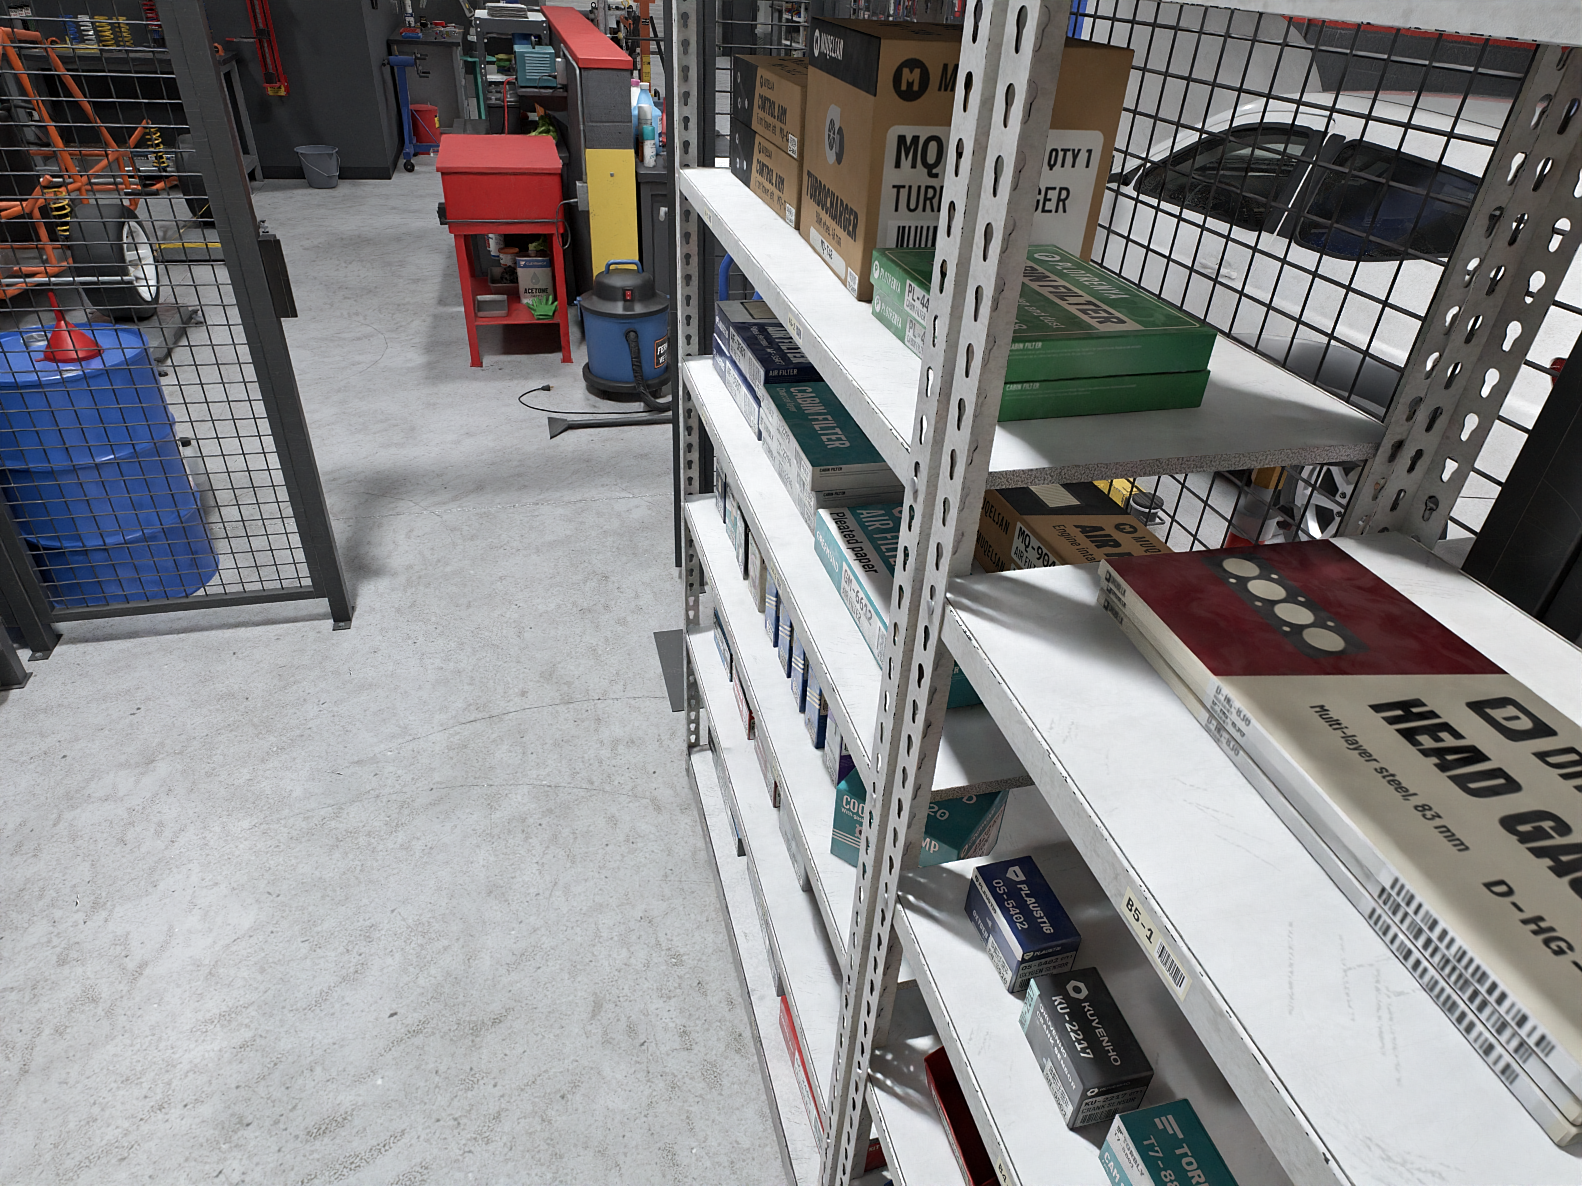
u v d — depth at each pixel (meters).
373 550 3.290
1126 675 0.672
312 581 2.849
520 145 4.695
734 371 1.690
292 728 2.548
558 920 2.097
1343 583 0.709
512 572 3.223
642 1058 1.848
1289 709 0.583
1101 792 0.575
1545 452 0.793
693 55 1.619
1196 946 0.488
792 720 1.482
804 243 1.307
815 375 1.550
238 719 2.565
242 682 2.689
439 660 2.816
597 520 3.540
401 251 6.303
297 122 7.660
